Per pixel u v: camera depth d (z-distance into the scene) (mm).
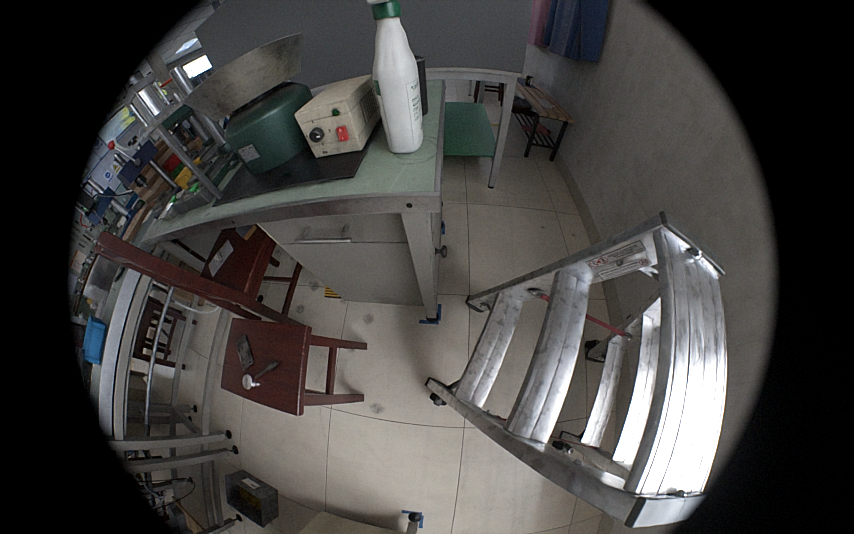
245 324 495
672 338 133
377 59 160
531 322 885
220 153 369
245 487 482
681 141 305
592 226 1000
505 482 592
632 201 654
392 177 262
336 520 459
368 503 582
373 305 983
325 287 1003
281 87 226
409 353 876
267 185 279
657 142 422
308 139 254
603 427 425
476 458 658
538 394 318
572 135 1057
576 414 677
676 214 416
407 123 236
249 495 511
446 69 621
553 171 1324
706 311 132
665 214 185
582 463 182
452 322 920
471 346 867
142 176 265
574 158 1096
